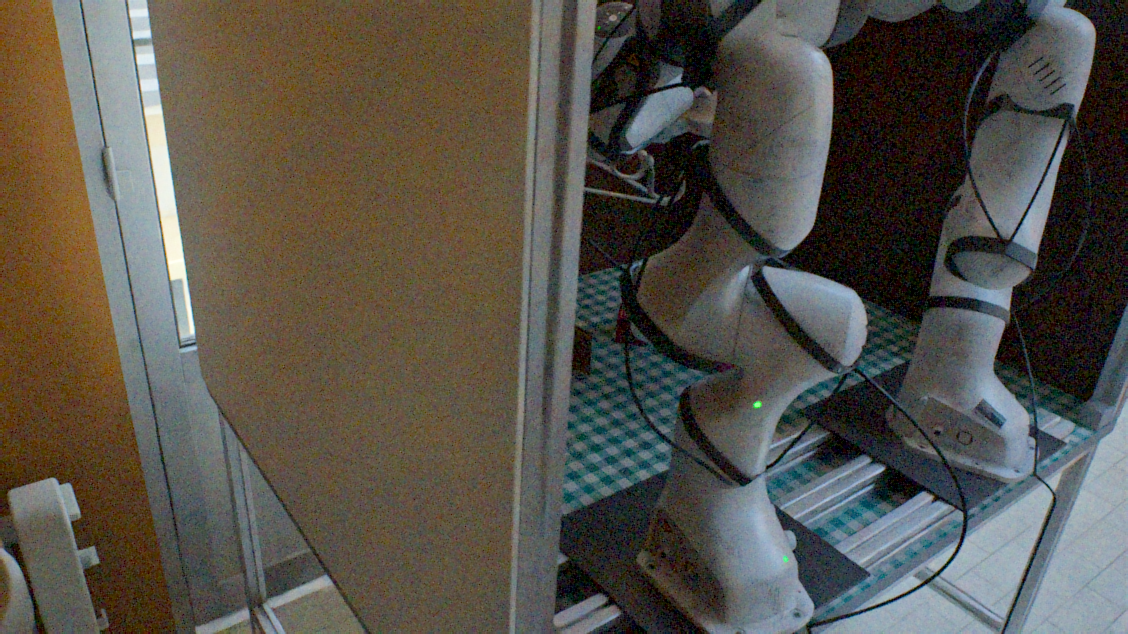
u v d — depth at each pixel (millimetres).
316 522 1091
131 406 1606
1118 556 2243
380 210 712
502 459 636
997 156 1129
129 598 1722
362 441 878
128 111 1405
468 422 668
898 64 1689
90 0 1311
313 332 926
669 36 793
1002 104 1104
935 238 1711
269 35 831
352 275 795
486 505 676
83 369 1491
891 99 1719
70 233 1393
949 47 1597
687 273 887
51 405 1483
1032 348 1599
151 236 1506
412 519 814
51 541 1332
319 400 963
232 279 1155
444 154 602
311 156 812
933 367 1279
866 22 1724
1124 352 1438
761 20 778
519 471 627
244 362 1205
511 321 580
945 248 1272
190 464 1725
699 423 963
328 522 1047
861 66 1757
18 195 1327
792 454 1308
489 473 659
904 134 1714
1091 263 1479
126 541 1669
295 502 1154
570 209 557
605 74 1072
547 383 620
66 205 1373
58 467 1533
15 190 1322
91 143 1391
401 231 688
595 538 1105
